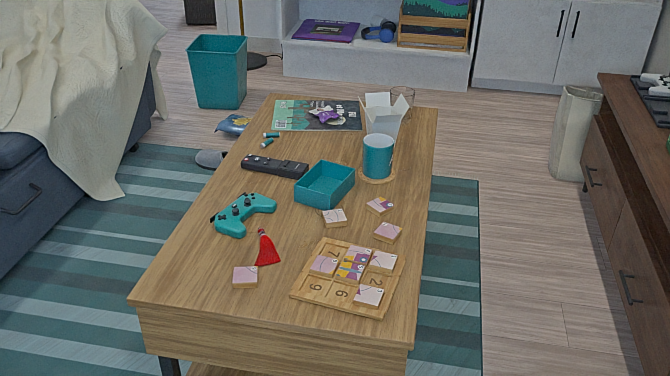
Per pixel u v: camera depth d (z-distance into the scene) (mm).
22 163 1826
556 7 2790
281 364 1193
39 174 1876
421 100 2997
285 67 3209
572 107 2218
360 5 3276
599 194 1963
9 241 1775
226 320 1137
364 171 1534
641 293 1503
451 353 1606
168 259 1259
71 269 1872
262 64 3341
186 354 1235
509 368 1573
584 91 2306
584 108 2206
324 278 1200
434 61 3030
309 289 1179
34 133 1804
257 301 1157
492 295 1808
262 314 1128
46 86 1994
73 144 2010
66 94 1990
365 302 1128
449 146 2596
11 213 1723
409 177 1551
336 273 1197
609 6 2743
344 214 1380
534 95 3068
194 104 2920
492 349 1628
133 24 2378
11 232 1779
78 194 2100
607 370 1572
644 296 1482
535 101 3006
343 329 1098
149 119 2561
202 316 1145
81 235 2019
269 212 1403
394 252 1290
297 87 3112
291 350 1164
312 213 1408
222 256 1270
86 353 1589
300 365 1183
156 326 1204
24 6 2394
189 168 2398
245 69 2921
